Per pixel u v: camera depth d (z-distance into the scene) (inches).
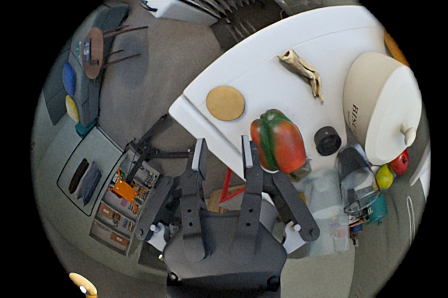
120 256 47.19
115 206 61.75
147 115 50.61
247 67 5.44
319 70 4.45
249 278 1.99
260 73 5.56
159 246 2.69
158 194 3.45
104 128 64.17
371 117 2.78
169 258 2.31
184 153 59.00
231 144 10.62
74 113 27.08
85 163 43.16
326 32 2.65
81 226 31.60
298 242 2.58
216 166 70.38
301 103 6.23
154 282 54.54
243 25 21.11
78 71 13.25
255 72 5.57
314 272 31.70
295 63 4.13
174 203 4.04
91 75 15.03
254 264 2.22
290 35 3.57
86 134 47.47
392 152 2.98
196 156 4.32
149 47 26.32
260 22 19.52
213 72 5.91
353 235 18.06
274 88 6.02
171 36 24.18
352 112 4.32
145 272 54.95
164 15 7.23
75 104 25.26
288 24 3.13
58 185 22.85
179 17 9.79
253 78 5.85
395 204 5.92
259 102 6.86
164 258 2.31
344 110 5.27
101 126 63.02
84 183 41.63
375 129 2.91
